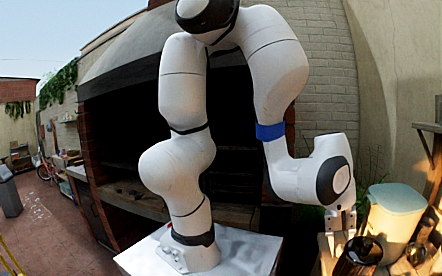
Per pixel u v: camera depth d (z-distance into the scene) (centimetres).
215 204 87.4
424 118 38.2
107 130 114.6
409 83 45.9
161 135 153.3
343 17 97.6
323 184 25.2
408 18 31.7
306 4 105.1
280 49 24.5
